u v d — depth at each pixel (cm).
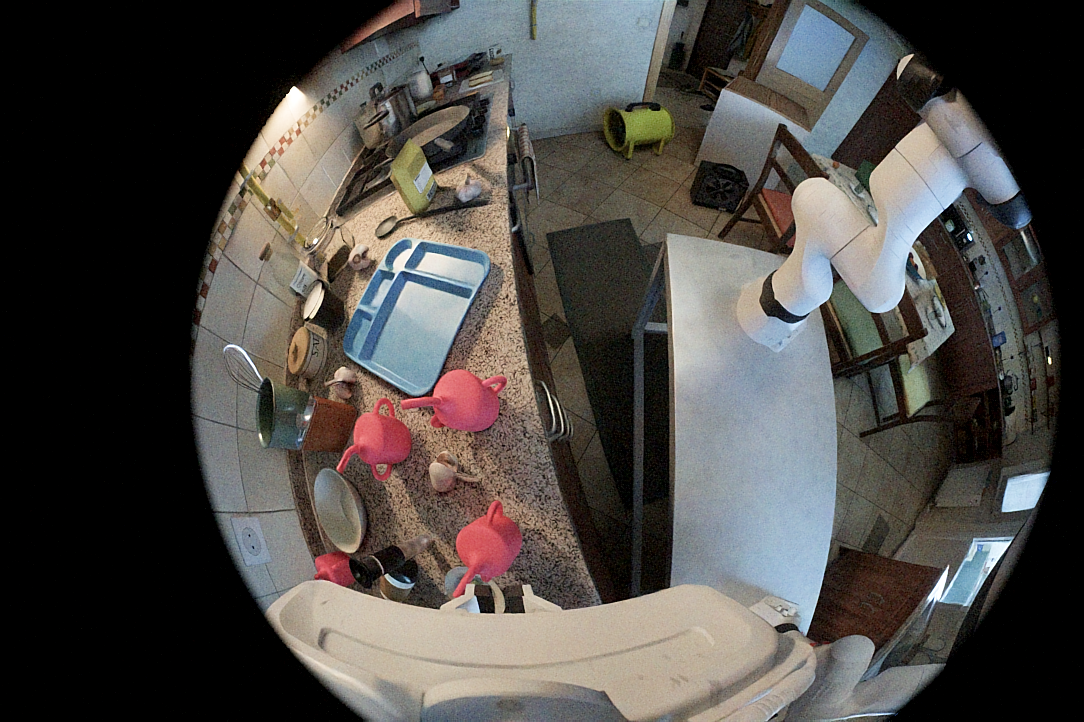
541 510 34.7
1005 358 81.0
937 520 104.7
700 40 187.9
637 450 112.0
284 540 13.4
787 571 50.6
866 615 54.0
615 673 5.2
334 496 27.3
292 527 17.5
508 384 38.2
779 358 63.4
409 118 44.0
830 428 60.8
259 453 14.9
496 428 36.6
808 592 49.1
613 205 158.2
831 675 14.1
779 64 101.9
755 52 100.7
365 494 30.3
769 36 75.4
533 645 6.2
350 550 22.7
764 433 58.5
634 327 124.9
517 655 5.4
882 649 27.6
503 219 44.9
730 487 54.8
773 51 88.9
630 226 154.5
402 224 42.9
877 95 92.2
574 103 147.4
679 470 54.7
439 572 29.5
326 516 23.9
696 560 50.2
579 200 156.8
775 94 120.2
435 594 28.1
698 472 55.0
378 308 36.1
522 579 31.5
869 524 126.9
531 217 150.1
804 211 34.0
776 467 56.9
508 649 5.6
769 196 117.5
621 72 124.8
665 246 69.4
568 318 136.5
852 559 101.4
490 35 61.5
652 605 9.6
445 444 35.0
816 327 67.4
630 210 158.4
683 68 263.0
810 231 35.1
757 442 57.8
